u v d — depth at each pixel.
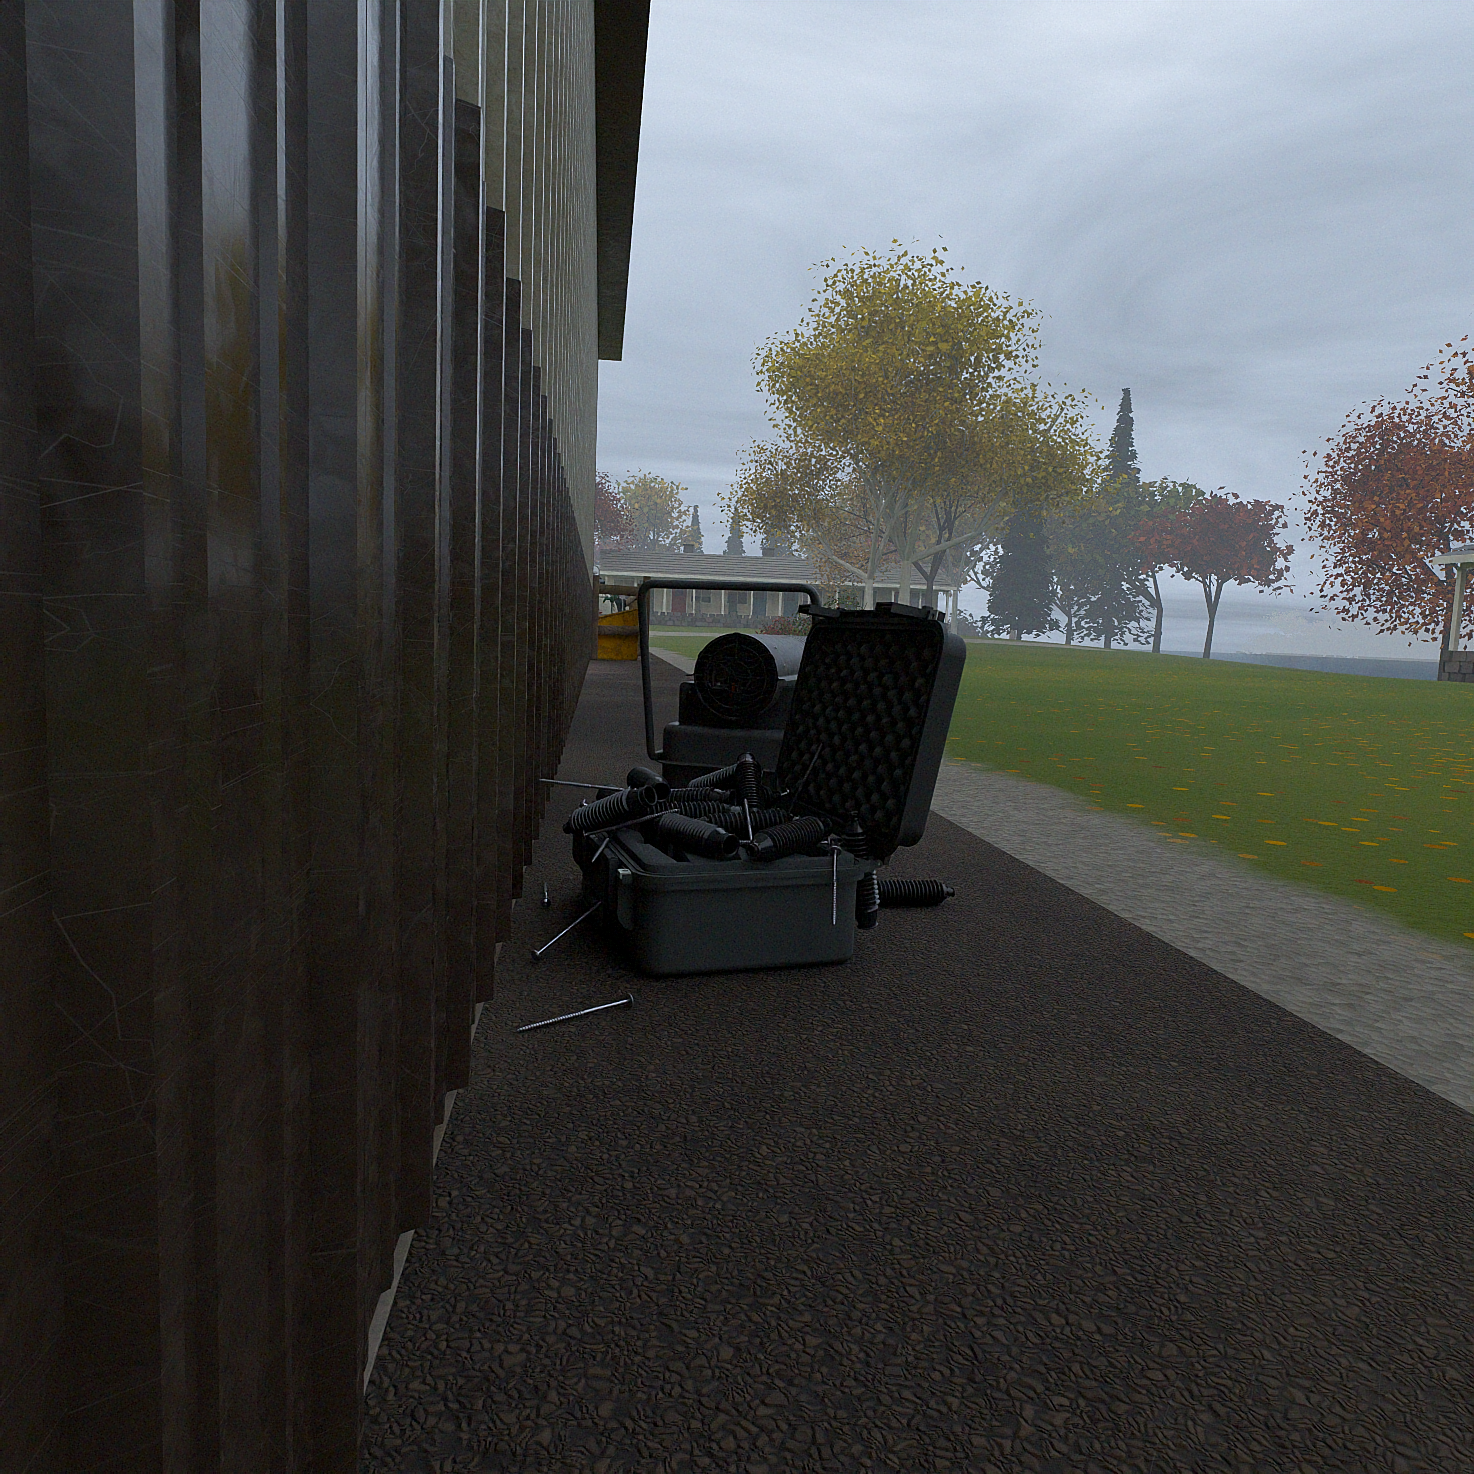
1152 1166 0.961
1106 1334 0.725
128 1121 0.269
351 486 0.477
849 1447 0.615
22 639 0.237
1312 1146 1.012
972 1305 0.751
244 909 0.393
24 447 0.236
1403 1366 0.704
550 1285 0.755
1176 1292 0.775
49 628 0.247
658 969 1.407
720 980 1.424
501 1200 0.863
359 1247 0.523
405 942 0.721
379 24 0.581
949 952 1.590
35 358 0.240
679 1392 0.654
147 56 0.253
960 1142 0.992
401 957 0.720
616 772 3.391
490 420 1.130
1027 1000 1.391
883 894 1.828
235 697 0.378
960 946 1.623
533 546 1.818
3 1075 0.234
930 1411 0.646
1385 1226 0.875
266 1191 0.429
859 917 1.570
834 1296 0.755
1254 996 1.442
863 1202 0.881
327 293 0.462
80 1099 0.262
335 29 0.452
